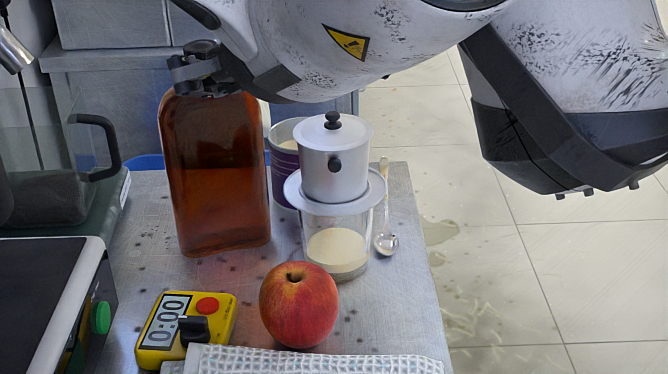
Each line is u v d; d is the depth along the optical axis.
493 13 0.292
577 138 0.344
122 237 0.795
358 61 0.338
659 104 0.338
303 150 0.660
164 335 0.637
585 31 0.343
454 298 2.011
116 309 0.657
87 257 0.610
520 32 0.351
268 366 0.598
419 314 0.682
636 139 0.342
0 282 0.580
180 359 0.617
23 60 0.698
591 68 0.344
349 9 0.304
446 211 2.361
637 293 2.011
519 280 2.068
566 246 2.192
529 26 0.348
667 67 0.339
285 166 0.796
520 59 0.354
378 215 0.816
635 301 1.985
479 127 0.391
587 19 0.342
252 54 0.404
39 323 0.539
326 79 0.386
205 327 0.620
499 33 0.357
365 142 0.653
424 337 0.657
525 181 0.382
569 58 0.345
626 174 0.356
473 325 1.922
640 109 0.341
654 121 0.339
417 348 0.646
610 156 0.348
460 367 1.802
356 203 0.679
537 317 1.942
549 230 2.260
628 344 1.854
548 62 0.348
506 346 1.857
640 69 0.342
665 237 2.216
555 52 0.346
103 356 0.648
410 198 0.843
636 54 0.345
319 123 0.675
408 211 0.821
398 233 0.787
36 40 1.418
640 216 2.309
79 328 0.564
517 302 1.991
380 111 2.958
